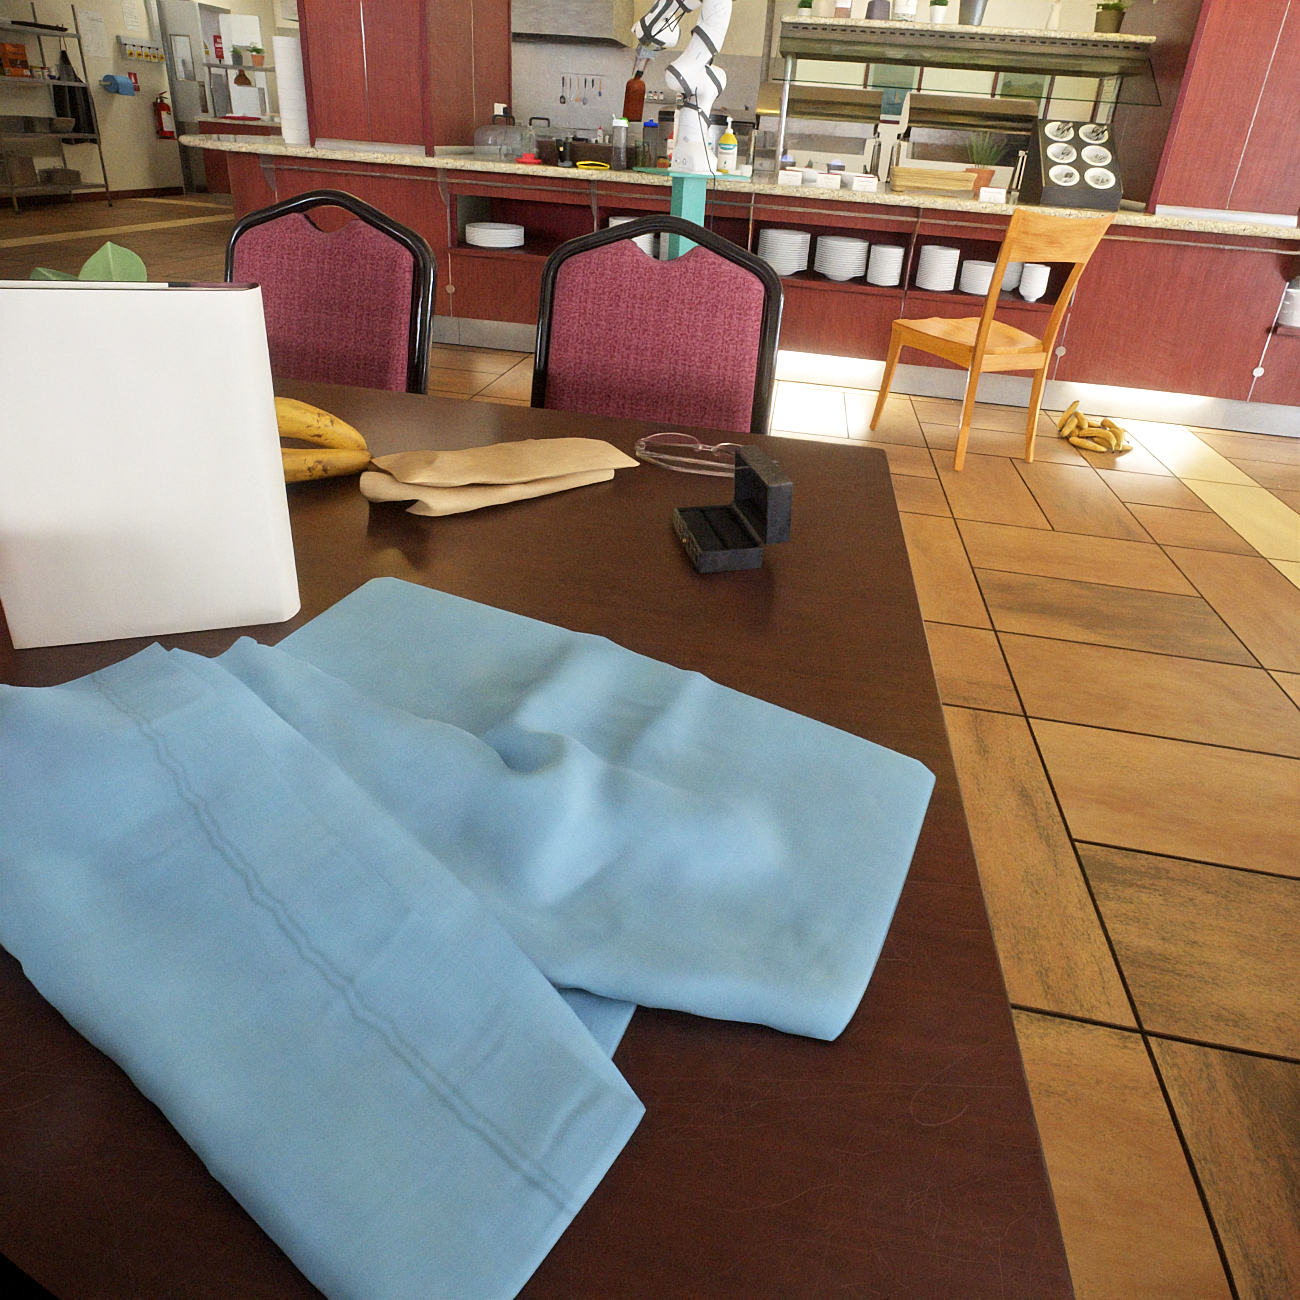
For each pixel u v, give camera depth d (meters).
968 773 1.439
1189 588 2.139
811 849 0.368
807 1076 0.280
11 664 0.449
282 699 0.408
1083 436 3.275
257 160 3.644
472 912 0.308
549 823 0.347
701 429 0.890
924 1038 0.295
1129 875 1.256
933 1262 0.236
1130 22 3.630
